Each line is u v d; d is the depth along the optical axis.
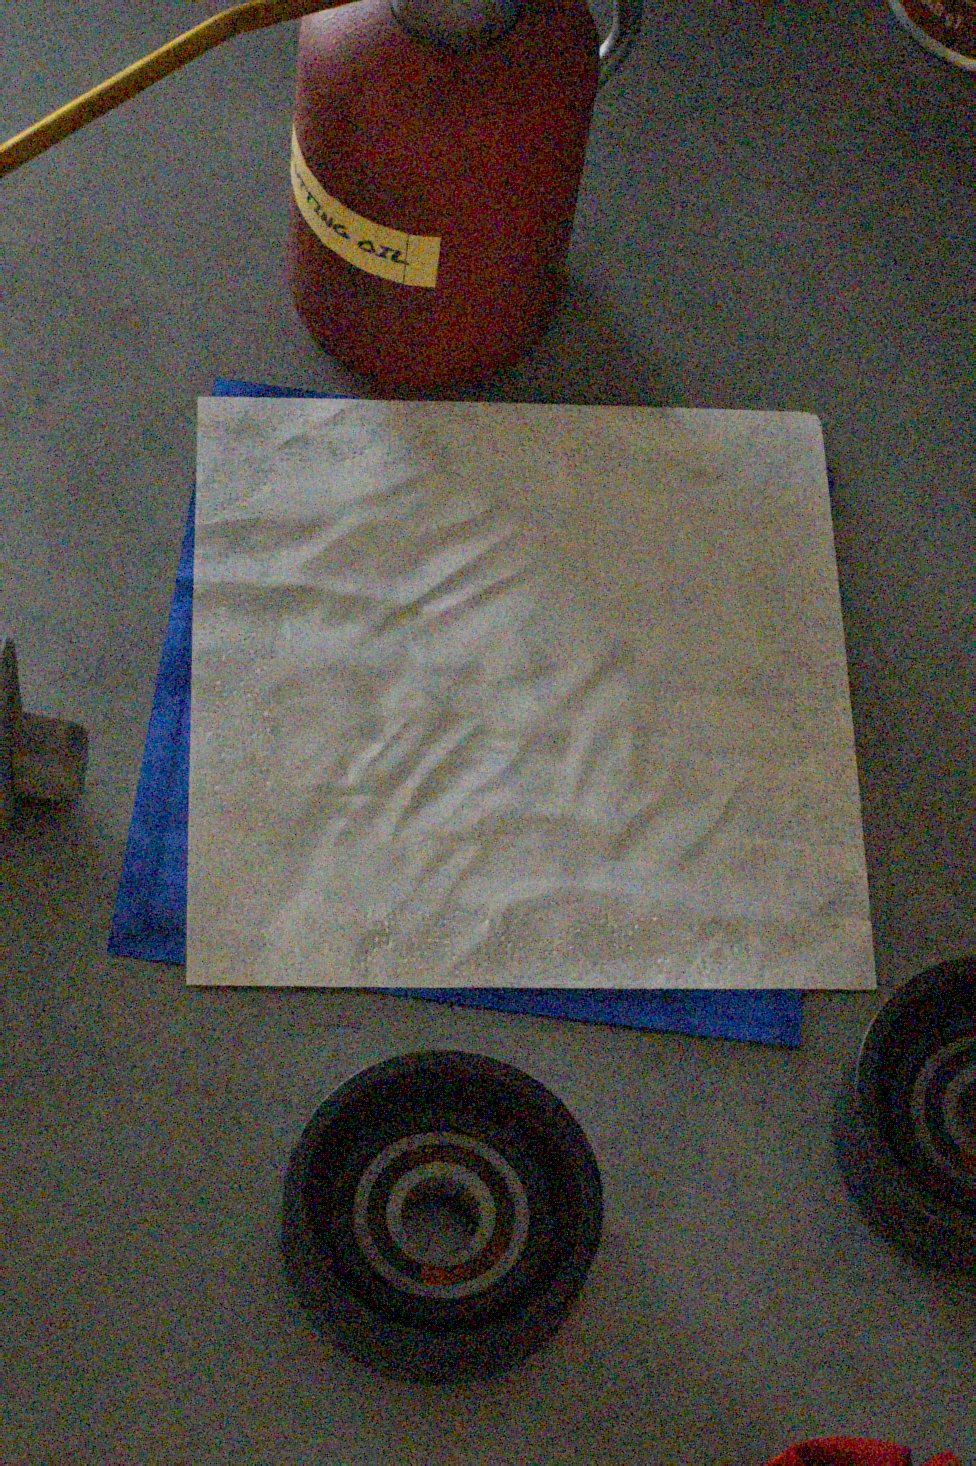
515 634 0.729
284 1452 0.629
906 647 0.739
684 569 0.742
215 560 0.732
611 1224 0.660
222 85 0.809
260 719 0.712
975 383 0.780
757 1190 0.666
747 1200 0.665
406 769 0.708
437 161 0.682
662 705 0.722
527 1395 0.639
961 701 0.732
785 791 0.714
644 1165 0.667
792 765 0.717
